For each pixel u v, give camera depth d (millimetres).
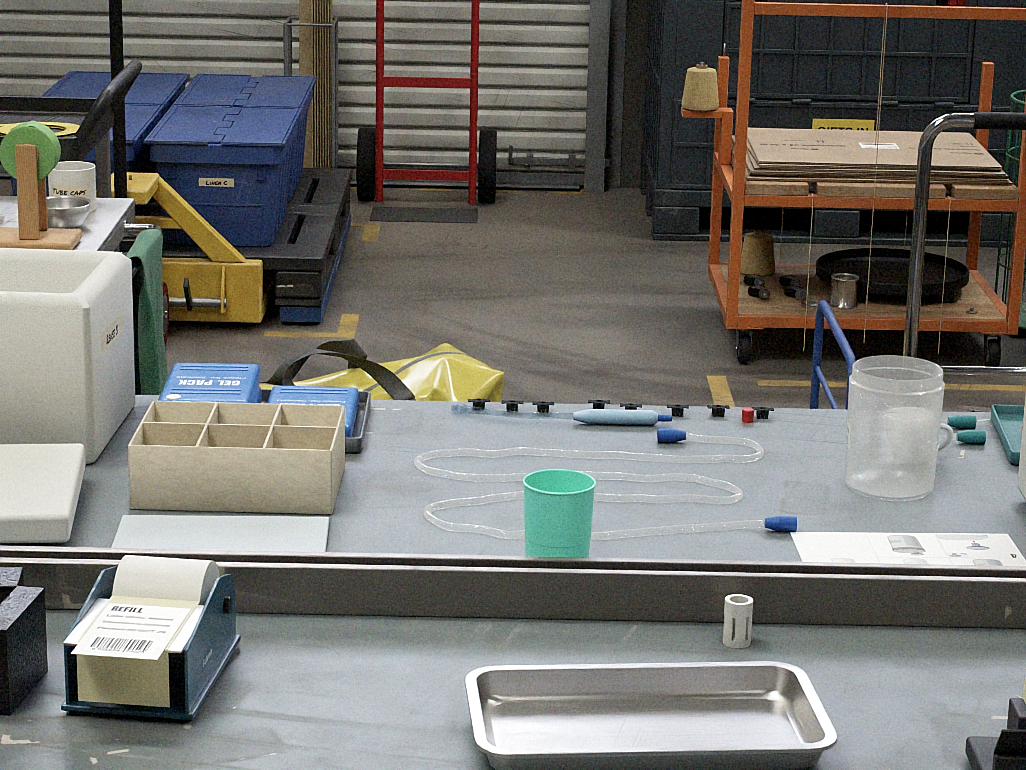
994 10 5875
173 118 6644
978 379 6083
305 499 2522
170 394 2737
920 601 2252
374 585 2247
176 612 2061
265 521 2480
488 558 2275
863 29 7329
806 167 6045
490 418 2870
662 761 1932
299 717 2033
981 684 2133
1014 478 2695
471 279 6981
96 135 4728
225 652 2138
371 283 6909
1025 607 2254
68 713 2031
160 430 2586
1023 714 1908
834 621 2259
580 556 2354
